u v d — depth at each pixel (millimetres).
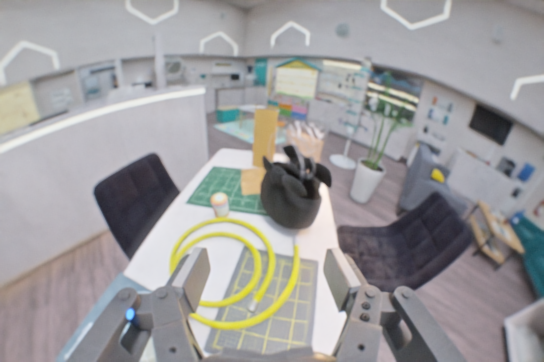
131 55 2648
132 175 620
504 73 1060
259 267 404
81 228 883
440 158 2863
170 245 431
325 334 287
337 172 2520
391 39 2279
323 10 2793
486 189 1947
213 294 343
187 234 462
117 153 986
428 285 1029
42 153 500
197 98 1326
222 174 764
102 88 3235
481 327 585
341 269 81
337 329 295
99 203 470
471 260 1182
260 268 405
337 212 1774
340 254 94
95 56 1986
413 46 2065
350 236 907
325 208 645
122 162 1049
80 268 778
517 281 783
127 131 985
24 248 456
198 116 1428
